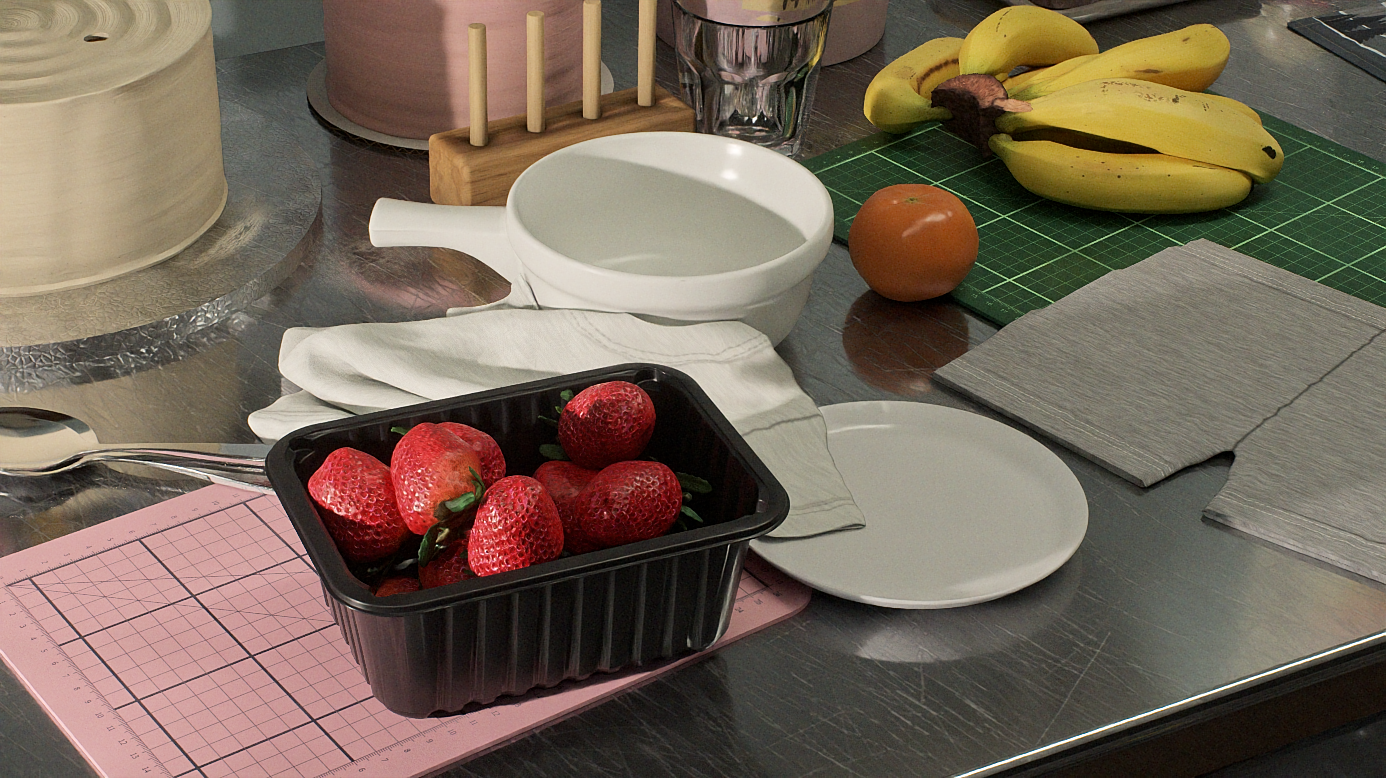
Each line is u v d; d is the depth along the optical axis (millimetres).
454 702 1003
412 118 1444
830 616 1082
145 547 1107
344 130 1457
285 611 1070
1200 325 1285
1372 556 1122
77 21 1306
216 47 1646
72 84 1244
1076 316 1289
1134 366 1249
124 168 1261
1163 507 1158
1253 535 1141
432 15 1408
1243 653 1067
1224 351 1263
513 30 1422
